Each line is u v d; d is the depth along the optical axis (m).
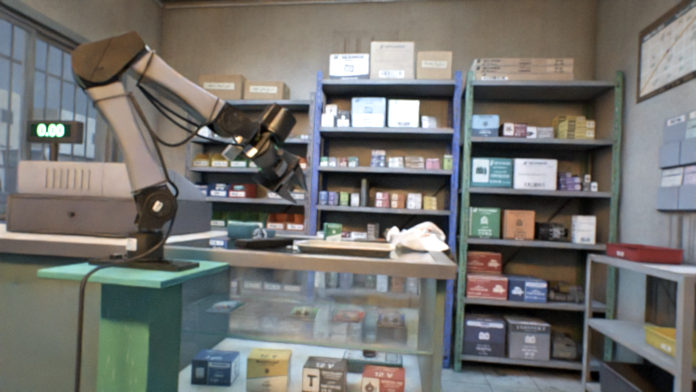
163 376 0.738
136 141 0.710
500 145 2.917
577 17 2.983
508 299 2.638
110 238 1.059
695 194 1.864
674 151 2.017
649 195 2.250
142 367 0.693
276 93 2.998
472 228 2.647
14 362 0.987
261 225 3.016
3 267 0.994
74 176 1.099
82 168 1.100
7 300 0.991
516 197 3.031
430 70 2.742
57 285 0.973
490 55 3.068
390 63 2.781
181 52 3.421
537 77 2.594
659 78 2.197
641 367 2.094
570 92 2.796
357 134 3.066
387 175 3.157
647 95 2.297
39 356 0.977
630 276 2.399
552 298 2.613
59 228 1.085
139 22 3.149
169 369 0.756
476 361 2.850
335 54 3.050
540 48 3.018
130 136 0.704
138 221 0.771
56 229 1.086
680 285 1.498
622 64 2.585
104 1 2.775
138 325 0.695
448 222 3.072
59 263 0.973
